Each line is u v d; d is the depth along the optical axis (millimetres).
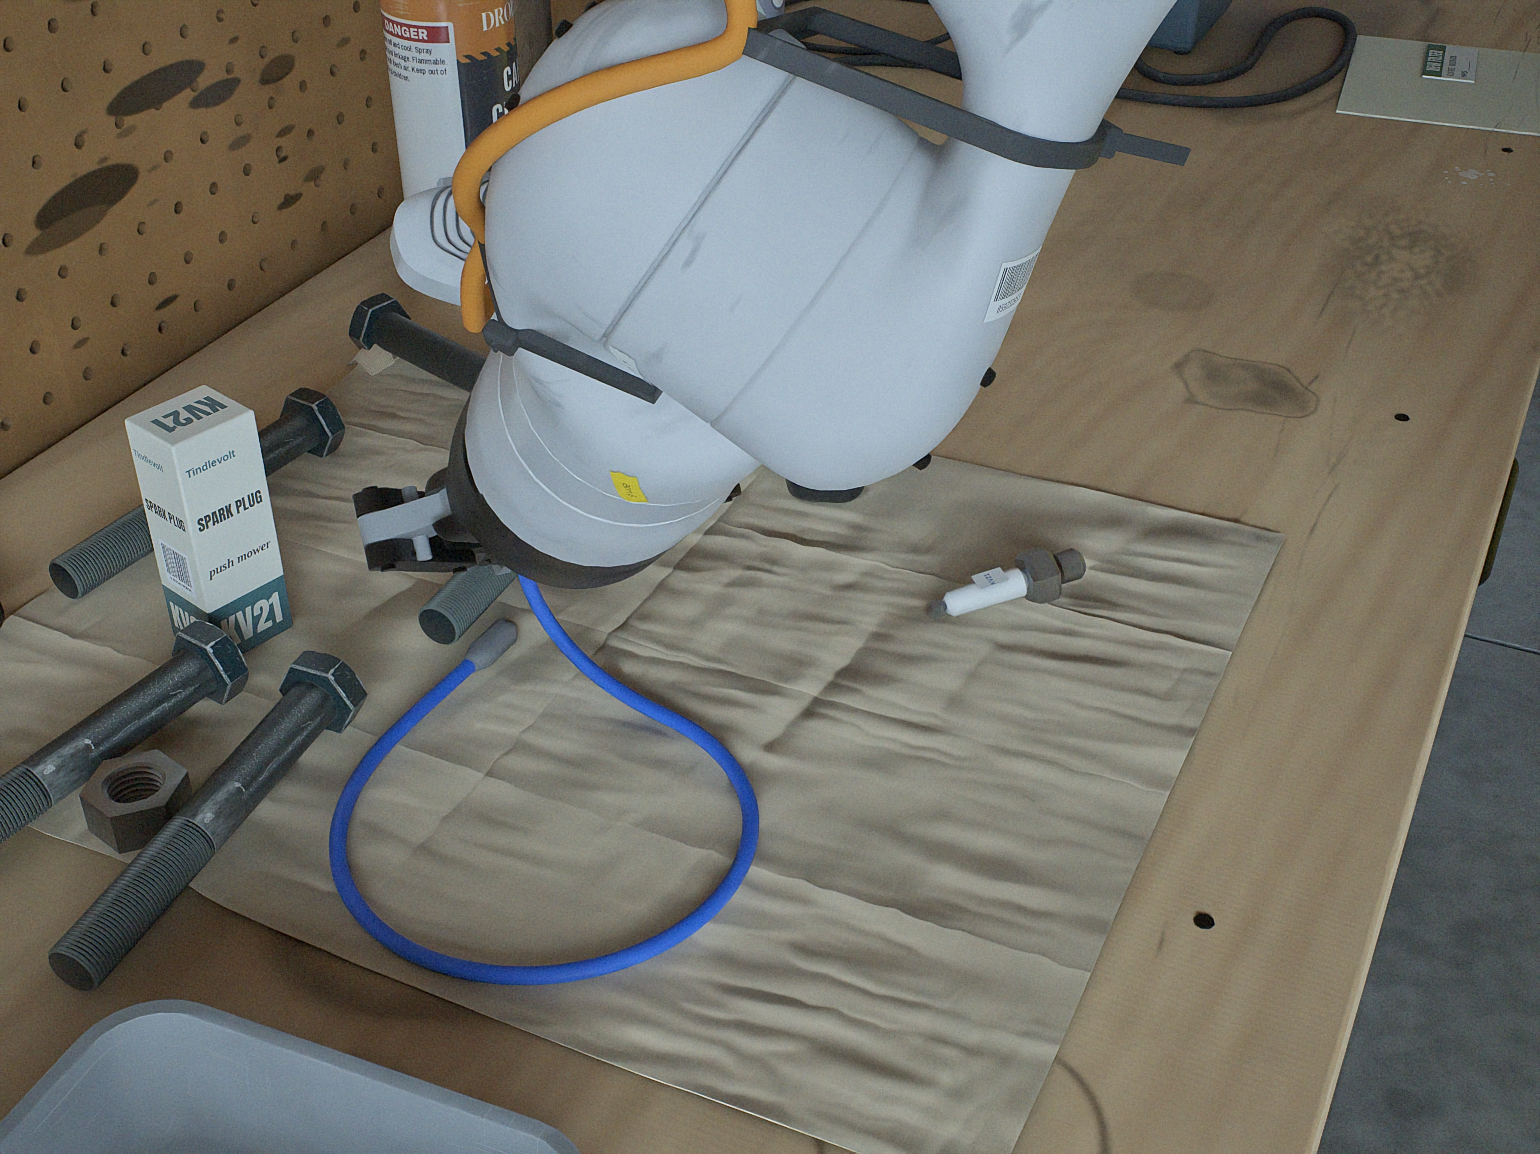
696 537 763
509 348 384
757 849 611
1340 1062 546
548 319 380
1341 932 581
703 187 330
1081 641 703
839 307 334
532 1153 472
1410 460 814
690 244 333
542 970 560
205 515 658
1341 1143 1588
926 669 690
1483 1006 1713
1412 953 1768
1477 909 1815
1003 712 668
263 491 674
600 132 328
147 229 862
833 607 723
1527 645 2166
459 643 703
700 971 567
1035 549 716
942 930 580
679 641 705
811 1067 535
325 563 748
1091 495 788
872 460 354
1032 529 767
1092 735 657
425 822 621
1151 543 758
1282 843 615
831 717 667
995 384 872
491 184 351
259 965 572
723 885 589
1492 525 774
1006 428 838
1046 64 316
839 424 345
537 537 504
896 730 661
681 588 734
